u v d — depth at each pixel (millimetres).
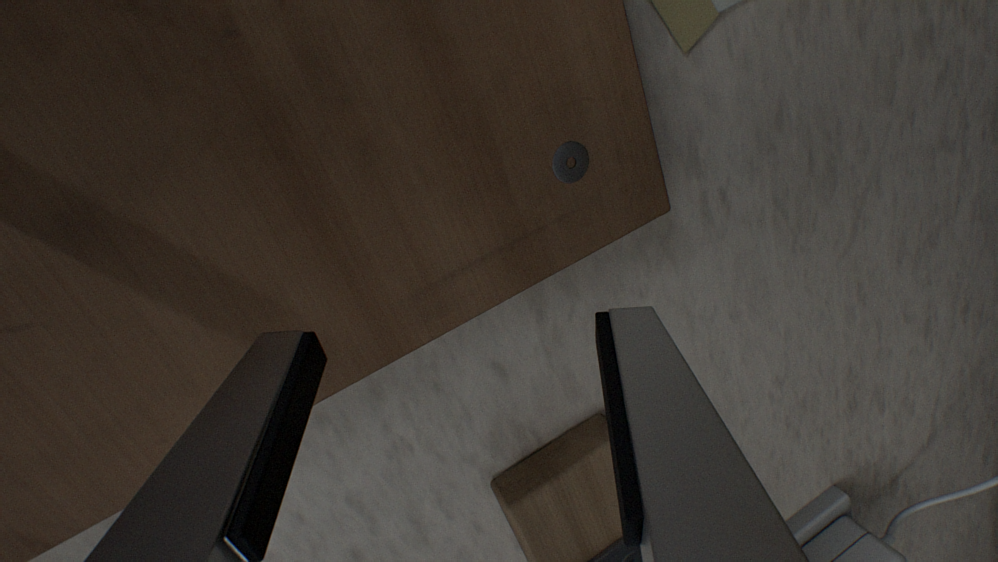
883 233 265
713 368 243
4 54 109
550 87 157
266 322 143
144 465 141
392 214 149
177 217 129
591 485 208
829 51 219
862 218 256
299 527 184
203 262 134
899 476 337
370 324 155
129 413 136
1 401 125
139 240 127
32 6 109
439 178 151
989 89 267
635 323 83
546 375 207
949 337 316
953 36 246
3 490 130
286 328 146
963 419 350
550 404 212
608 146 170
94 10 113
